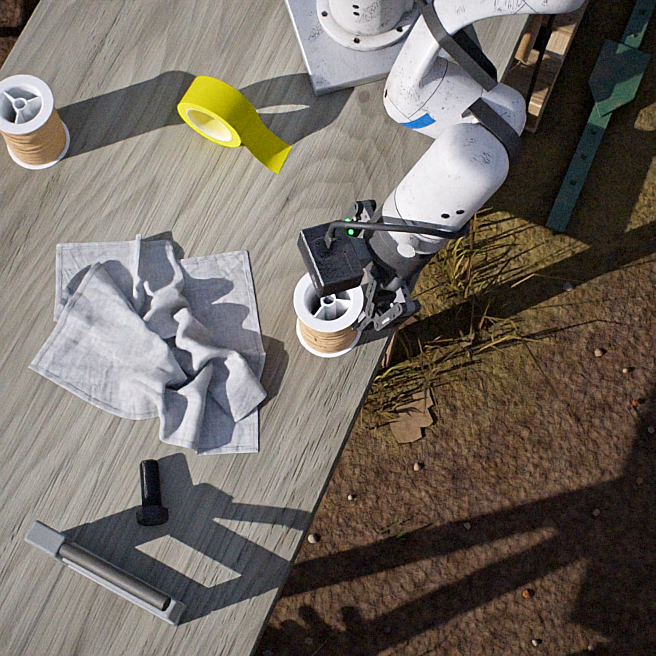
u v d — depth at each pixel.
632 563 2.184
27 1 2.528
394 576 2.174
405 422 2.253
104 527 1.440
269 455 1.465
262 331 1.511
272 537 1.435
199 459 1.464
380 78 1.609
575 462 2.234
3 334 1.511
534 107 2.341
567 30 2.361
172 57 1.625
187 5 1.649
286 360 1.500
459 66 1.258
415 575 2.174
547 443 2.245
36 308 1.521
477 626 2.147
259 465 1.461
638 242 2.361
